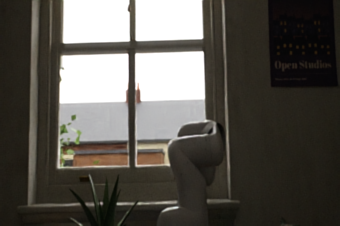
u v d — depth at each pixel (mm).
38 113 1915
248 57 1810
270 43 1812
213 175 1528
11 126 1798
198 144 1217
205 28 2015
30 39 1841
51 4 1983
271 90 1791
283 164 1754
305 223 1725
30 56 1832
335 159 1752
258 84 1795
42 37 1955
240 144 1768
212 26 1943
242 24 1827
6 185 1770
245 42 1818
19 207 1722
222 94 1905
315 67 1794
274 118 1777
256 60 1808
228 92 1794
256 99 1788
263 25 1825
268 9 1830
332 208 1729
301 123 1772
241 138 1771
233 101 1789
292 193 1740
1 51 1838
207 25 2017
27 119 1800
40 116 1912
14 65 1829
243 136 1771
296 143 1763
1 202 1762
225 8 1837
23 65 1828
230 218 1729
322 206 1731
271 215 1731
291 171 1750
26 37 1843
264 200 1739
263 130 1772
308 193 1738
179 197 1162
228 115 1783
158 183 1866
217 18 1947
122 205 1712
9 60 1832
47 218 1735
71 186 1873
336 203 1731
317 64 1796
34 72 1872
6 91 1817
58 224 1747
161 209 1706
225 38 1822
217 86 1910
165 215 1098
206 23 2018
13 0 1863
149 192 1862
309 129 1768
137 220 1736
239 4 1838
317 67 1794
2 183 1771
